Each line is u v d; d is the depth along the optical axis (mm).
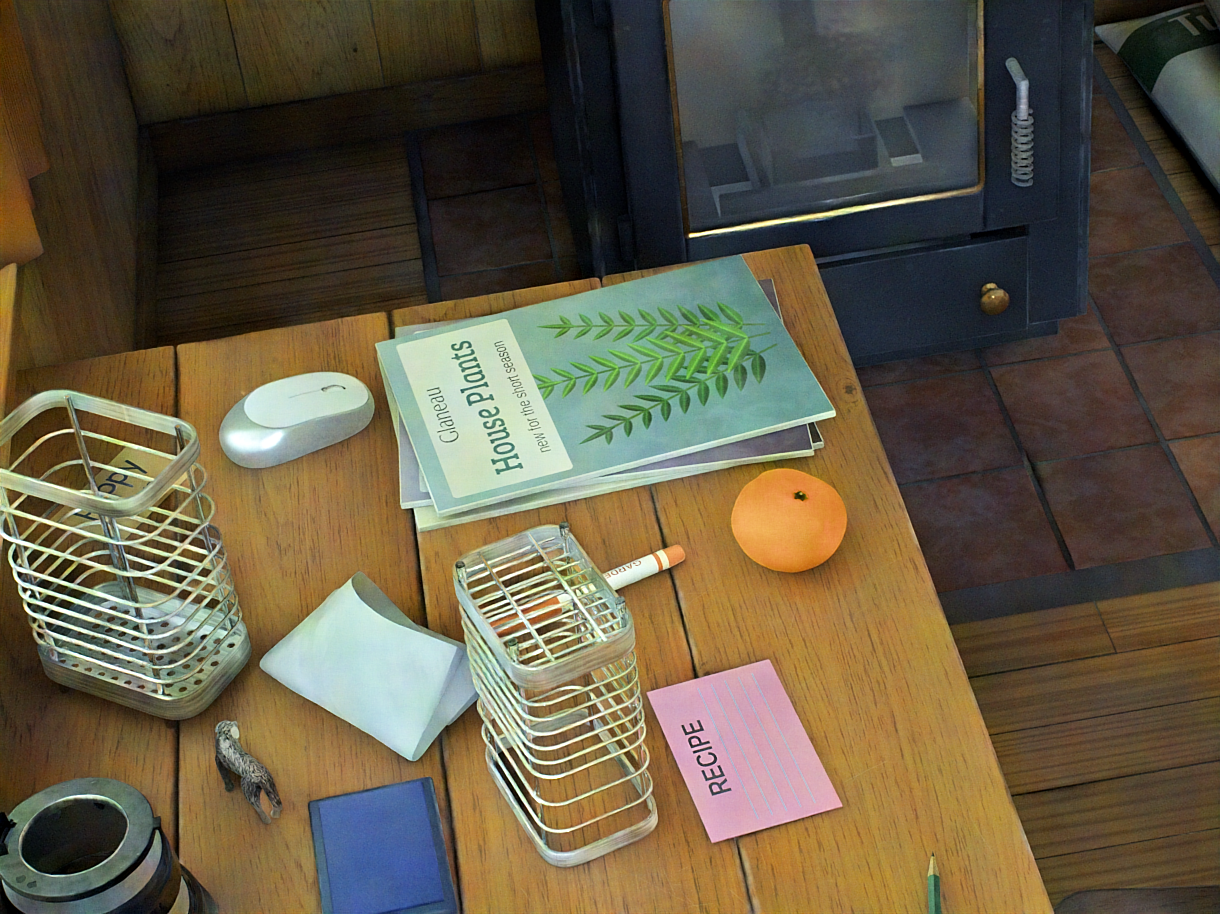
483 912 1371
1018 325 2893
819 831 1393
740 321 1749
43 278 2436
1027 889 1346
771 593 1549
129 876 1302
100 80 3097
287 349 1803
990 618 2597
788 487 1551
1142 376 2868
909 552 1566
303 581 1602
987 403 2858
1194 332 2923
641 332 1751
